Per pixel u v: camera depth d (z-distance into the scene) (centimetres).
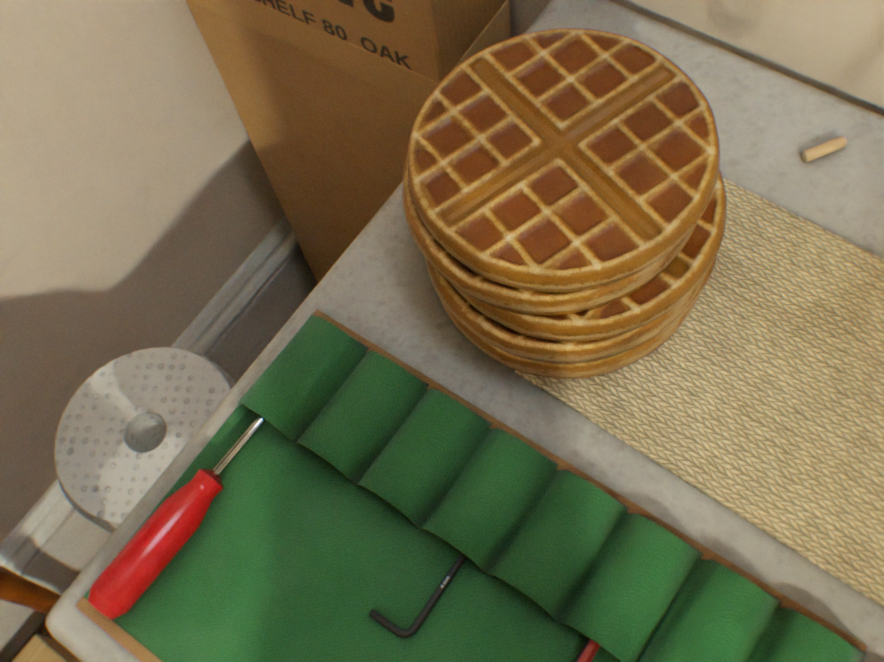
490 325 55.8
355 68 82.8
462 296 57.1
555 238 51.5
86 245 105.4
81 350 113.6
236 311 134.2
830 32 67.2
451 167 54.3
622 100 55.2
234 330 135.8
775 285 61.1
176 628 55.7
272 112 100.2
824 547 53.8
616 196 52.5
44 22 86.6
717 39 74.2
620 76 55.7
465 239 52.1
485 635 53.7
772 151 65.8
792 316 60.0
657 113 54.2
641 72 55.5
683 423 57.8
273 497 58.5
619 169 52.8
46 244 100.3
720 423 57.5
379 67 80.4
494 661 53.1
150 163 107.5
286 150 106.3
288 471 59.2
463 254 52.0
